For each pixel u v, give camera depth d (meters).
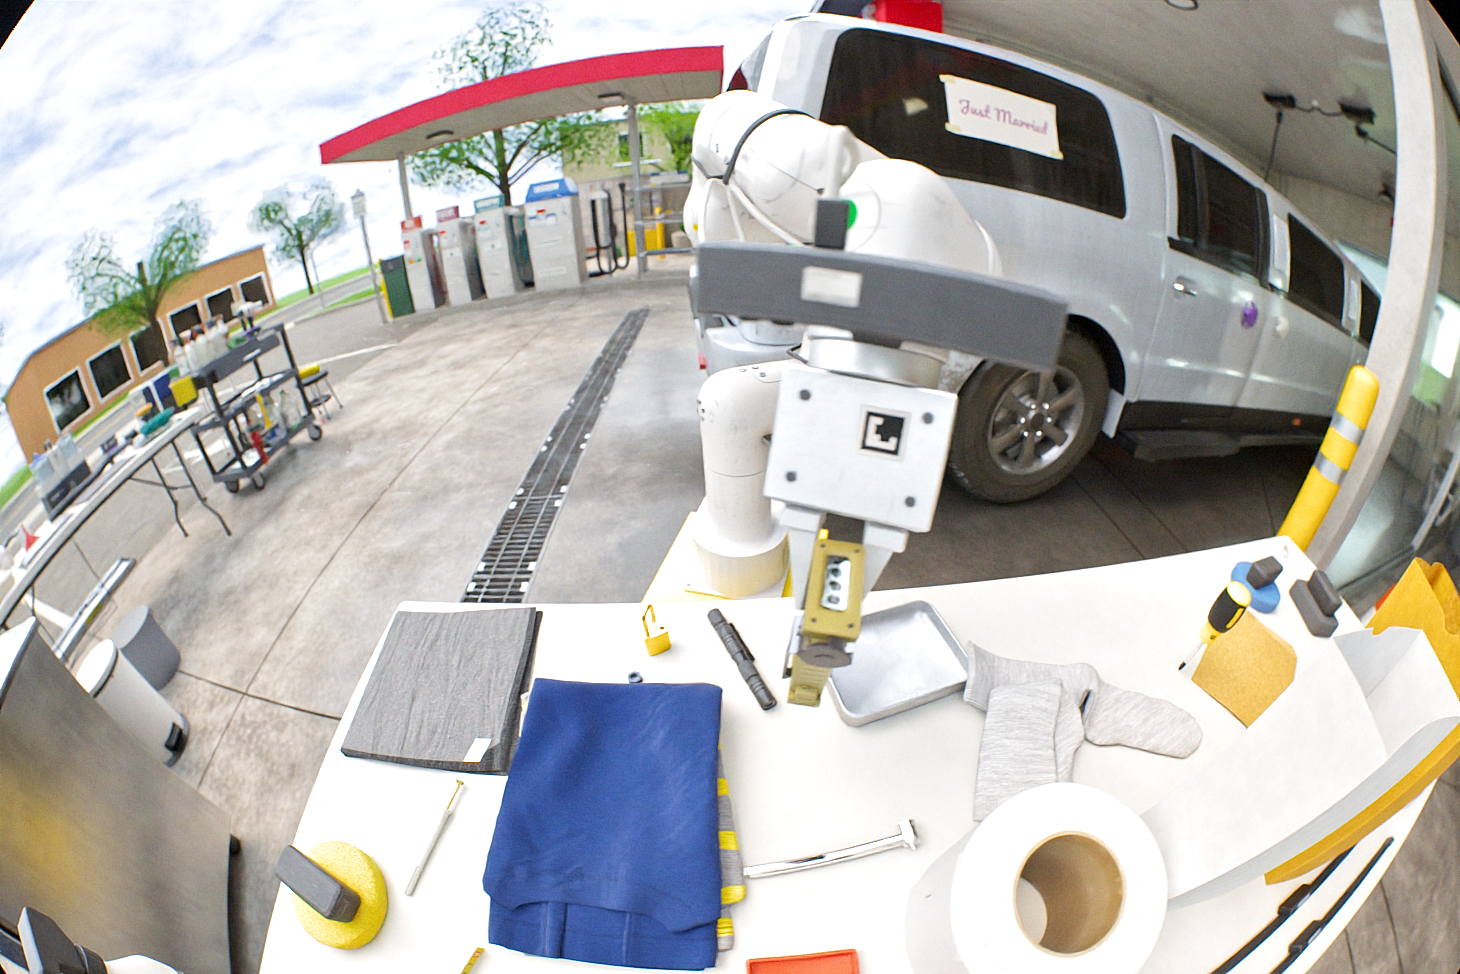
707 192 0.333
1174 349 1.438
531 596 1.550
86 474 0.980
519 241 5.882
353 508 2.011
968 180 1.123
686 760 0.338
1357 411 0.515
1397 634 0.089
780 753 0.380
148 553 1.687
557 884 0.268
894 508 0.235
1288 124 1.788
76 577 1.400
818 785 0.354
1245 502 1.815
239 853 0.650
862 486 0.238
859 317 0.146
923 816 0.321
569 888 0.268
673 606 0.524
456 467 2.283
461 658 0.451
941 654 0.450
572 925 0.246
